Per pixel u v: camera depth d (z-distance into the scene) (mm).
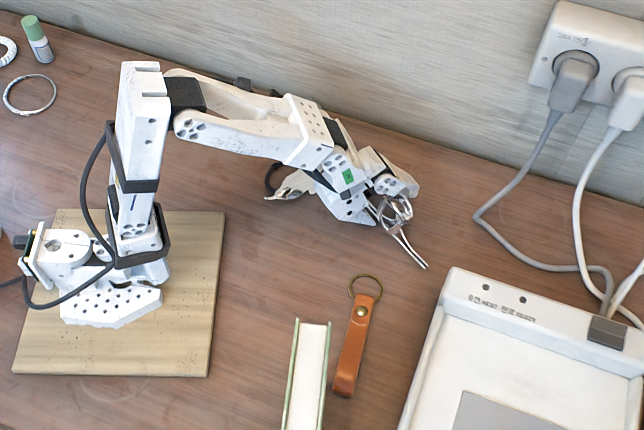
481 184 712
